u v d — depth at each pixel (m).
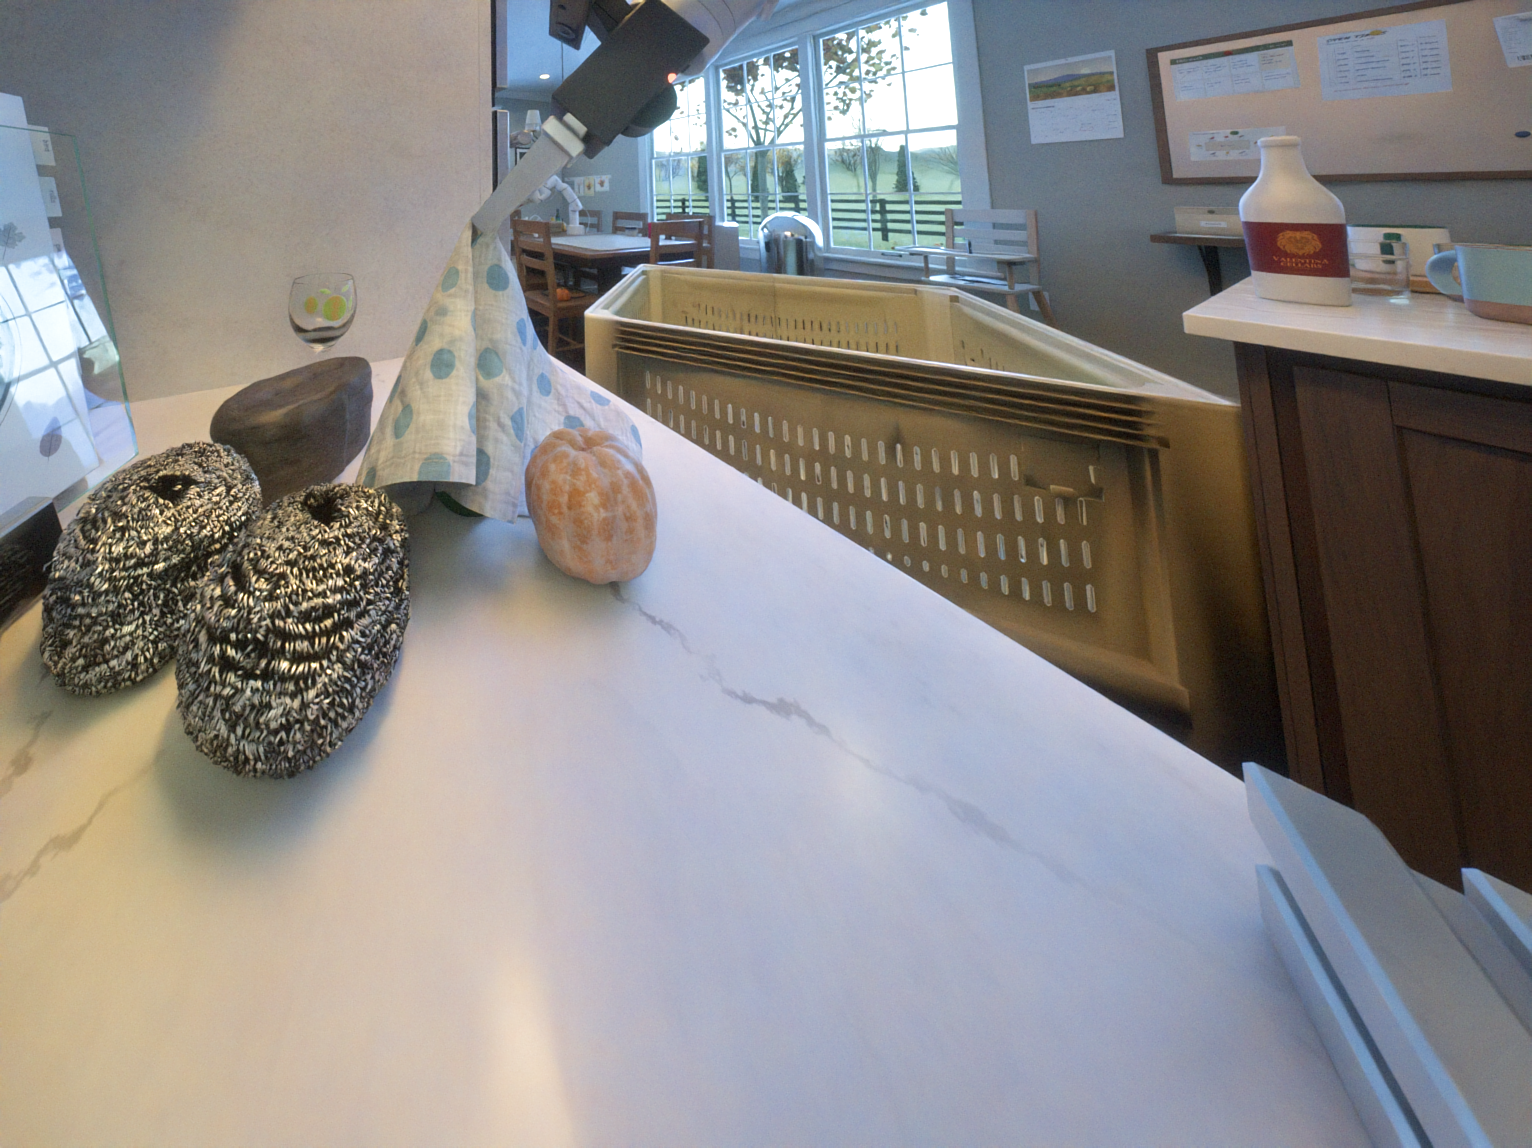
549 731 0.146
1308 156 1.784
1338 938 0.085
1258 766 0.107
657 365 1.262
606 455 0.210
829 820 0.125
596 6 0.267
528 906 0.110
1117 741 0.142
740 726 0.147
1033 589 0.866
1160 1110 0.085
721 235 3.244
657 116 0.249
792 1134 0.083
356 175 0.482
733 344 1.149
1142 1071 0.089
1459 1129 0.067
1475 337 0.526
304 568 0.147
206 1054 0.091
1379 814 0.533
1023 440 0.884
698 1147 0.082
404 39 0.516
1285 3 1.838
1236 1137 0.083
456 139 0.536
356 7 0.495
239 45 0.442
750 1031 0.093
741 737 0.144
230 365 0.419
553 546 0.195
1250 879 0.114
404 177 0.505
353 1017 0.095
